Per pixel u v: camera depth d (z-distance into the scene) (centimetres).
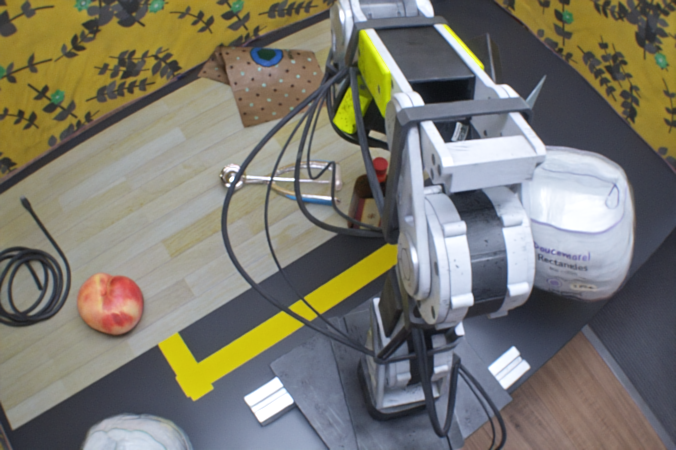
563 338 77.0
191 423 70.7
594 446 136.4
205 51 99.5
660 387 143.5
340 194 87.9
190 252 82.7
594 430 138.8
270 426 70.9
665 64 81.4
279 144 92.3
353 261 82.7
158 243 83.3
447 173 29.5
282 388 70.2
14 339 74.7
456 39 40.8
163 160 90.6
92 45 81.6
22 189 87.6
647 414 139.5
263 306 79.2
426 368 40.4
